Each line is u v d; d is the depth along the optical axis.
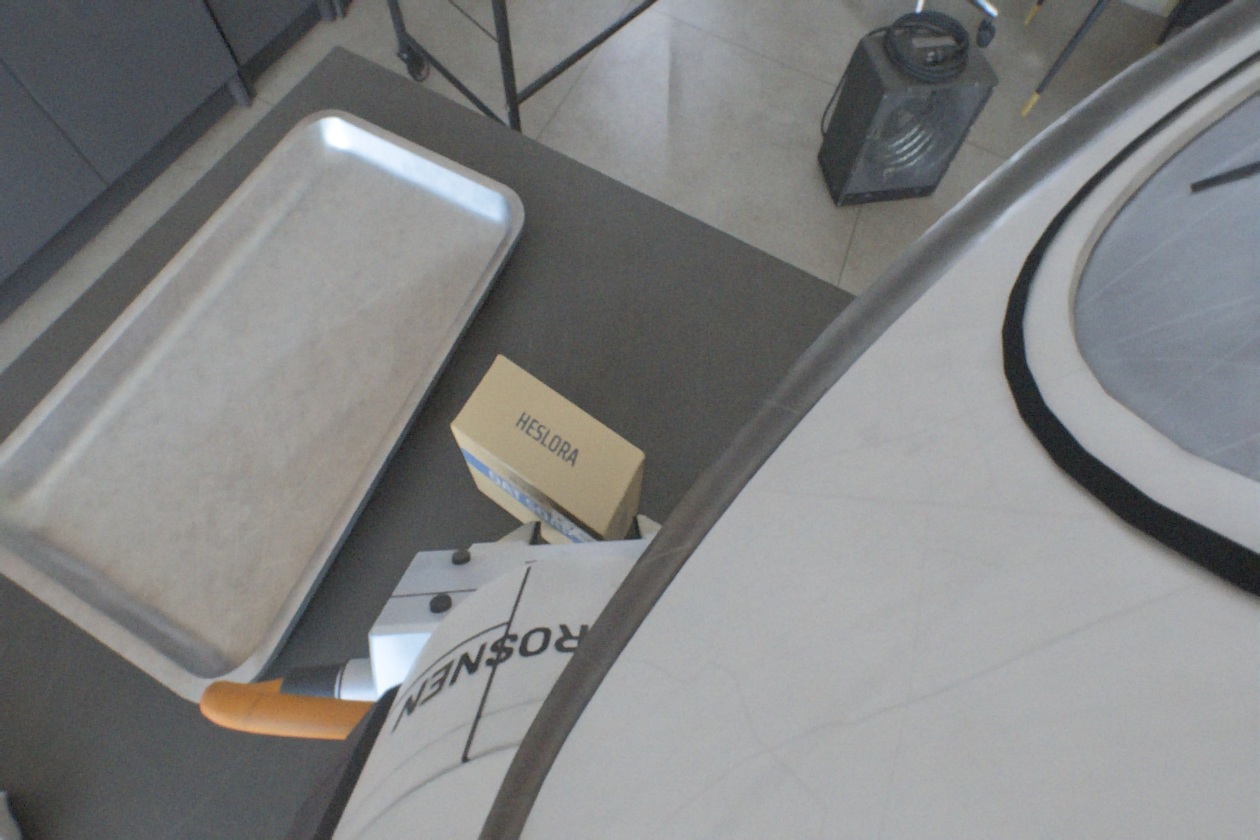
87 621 0.215
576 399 0.293
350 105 0.372
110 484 0.255
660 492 0.275
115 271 0.307
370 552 0.254
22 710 0.221
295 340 0.292
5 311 1.187
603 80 1.637
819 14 1.843
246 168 0.344
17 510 0.243
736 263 0.337
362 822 0.071
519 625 0.093
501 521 0.264
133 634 0.214
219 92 1.449
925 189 1.493
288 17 1.511
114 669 0.228
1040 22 1.906
